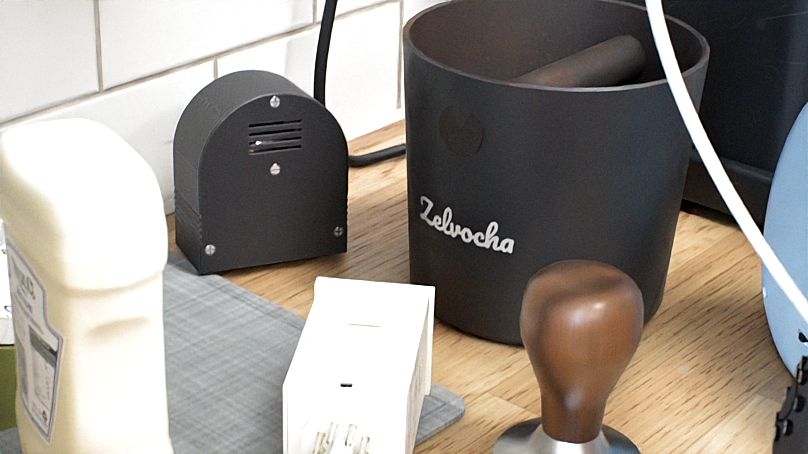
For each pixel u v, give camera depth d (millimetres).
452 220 644
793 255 631
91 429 466
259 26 788
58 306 448
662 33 471
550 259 634
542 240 629
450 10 699
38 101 689
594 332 516
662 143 624
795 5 726
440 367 641
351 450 535
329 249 725
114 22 710
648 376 640
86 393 461
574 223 625
